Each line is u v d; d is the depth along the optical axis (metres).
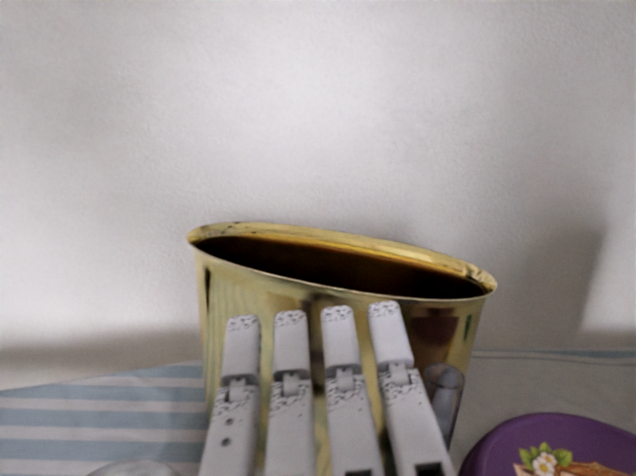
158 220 0.456
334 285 0.311
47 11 0.380
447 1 0.397
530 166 0.460
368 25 0.401
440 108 0.432
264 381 0.260
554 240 0.493
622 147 0.458
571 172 0.465
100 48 0.394
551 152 0.456
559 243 0.495
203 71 0.407
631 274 0.516
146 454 0.295
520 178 0.464
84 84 0.404
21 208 0.443
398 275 0.289
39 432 0.305
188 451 0.300
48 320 0.491
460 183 0.462
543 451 0.177
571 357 0.435
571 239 0.494
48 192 0.438
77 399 0.340
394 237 0.480
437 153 0.449
